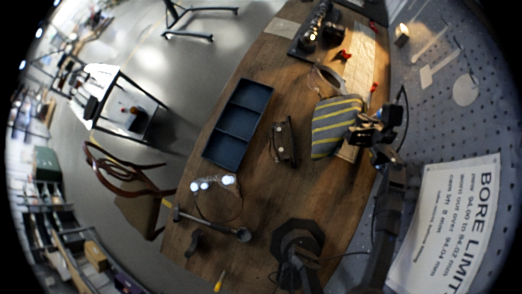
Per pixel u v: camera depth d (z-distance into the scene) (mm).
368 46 665
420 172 319
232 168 579
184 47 1697
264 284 520
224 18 1765
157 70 1657
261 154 589
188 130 1535
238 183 576
